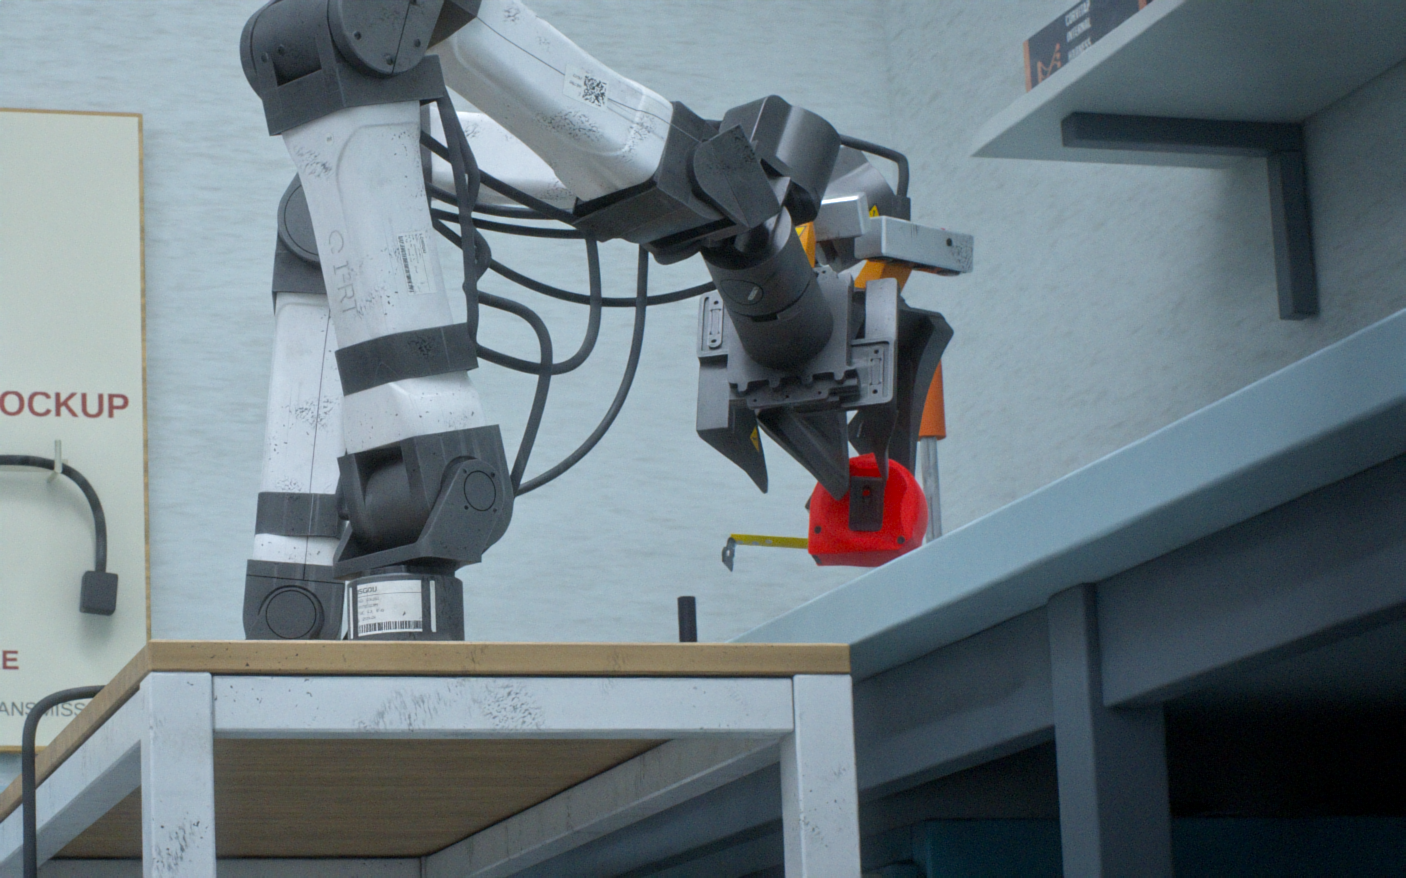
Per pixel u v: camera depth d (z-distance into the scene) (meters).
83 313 3.569
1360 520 1.582
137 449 3.554
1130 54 2.801
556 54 2.237
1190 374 3.170
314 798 2.377
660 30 3.792
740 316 2.355
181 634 3.551
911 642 1.994
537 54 2.228
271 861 2.696
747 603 3.687
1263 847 2.161
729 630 3.677
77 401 3.550
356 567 2.128
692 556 3.684
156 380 3.597
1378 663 2.120
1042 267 3.464
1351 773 2.621
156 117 3.651
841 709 1.930
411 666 1.890
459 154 2.149
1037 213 3.477
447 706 1.891
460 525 2.103
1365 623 1.596
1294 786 2.684
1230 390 3.099
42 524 3.518
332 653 1.883
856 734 2.124
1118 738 1.817
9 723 3.473
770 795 2.253
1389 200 2.853
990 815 2.796
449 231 2.613
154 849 1.846
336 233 2.138
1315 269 2.964
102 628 3.511
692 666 1.919
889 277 2.499
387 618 2.091
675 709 1.914
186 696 1.864
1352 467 1.578
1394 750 2.505
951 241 2.495
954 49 3.672
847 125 3.818
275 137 3.675
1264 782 2.654
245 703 1.871
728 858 3.036
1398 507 1.551
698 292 2.632
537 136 2.252
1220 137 2.964
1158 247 3.234
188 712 1.863
